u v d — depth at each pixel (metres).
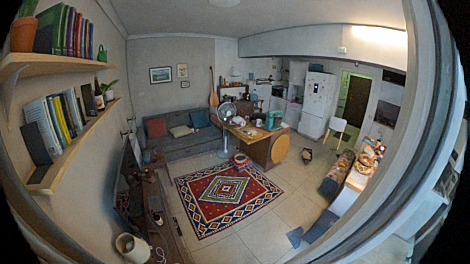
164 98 2.846
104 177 0.712
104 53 0.714
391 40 0.680
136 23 1.496
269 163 2.283
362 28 0.979
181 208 1.559
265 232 1.249
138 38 2.101
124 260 0.383
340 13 0.970
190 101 3.210
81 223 0.255
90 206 0.398
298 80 3.517
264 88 4.383
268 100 4.668
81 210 0.306
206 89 3.333
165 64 2.613
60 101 0.251
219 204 1.672
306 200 1.628
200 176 2.193
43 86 0.198
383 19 0.588
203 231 1.263
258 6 1.335
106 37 0.972
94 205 0.441
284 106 4.190
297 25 1.806
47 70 0.179
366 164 0.906
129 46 2.059
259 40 2.702
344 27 1.200
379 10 0.506
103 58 0.712
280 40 2.246
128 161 1.016
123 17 1.153
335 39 1.388
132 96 2.434
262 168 2.412
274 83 4.571
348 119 4.312
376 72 1.920
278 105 4.403
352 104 4.067
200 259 0.921
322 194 1.670
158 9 1.236
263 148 2.234
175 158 2.489
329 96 2.891
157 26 1.864
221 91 3.577
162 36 2.347
